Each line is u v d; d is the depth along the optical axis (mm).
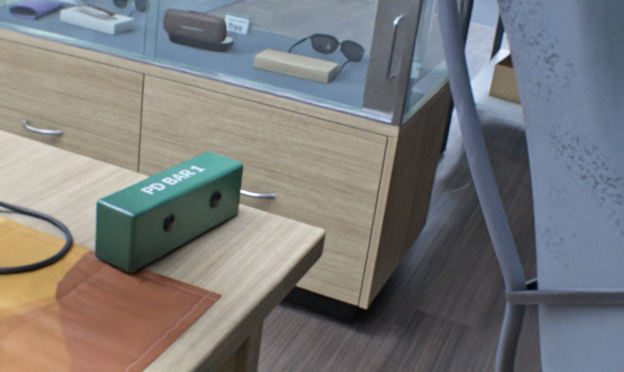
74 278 634
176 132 1942
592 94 255
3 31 2041
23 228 692
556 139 268
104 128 2017
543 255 280
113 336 575
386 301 2144
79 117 2035
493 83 3103
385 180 1784
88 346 560
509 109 3007
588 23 253
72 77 2004
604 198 258
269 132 1851
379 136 1756
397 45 1698
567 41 258
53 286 620
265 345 1904
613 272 260
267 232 747
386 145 1763
